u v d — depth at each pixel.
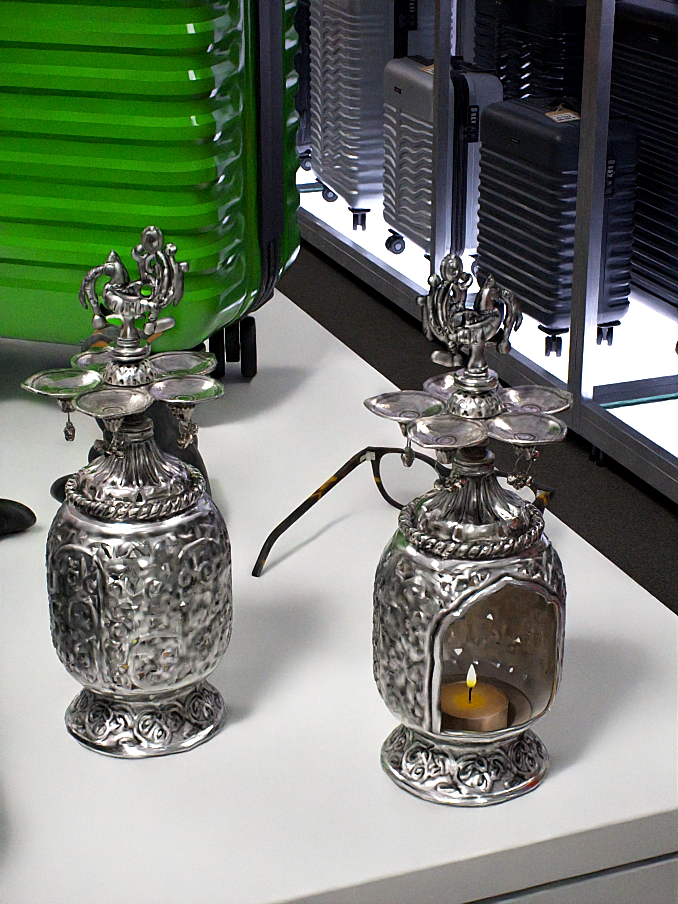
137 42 1.133
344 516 1.142
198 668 0.862
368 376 1.395
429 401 0.814
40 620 1.007
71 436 0.834
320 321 4.722
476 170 4.398
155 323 0.827
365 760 0.868
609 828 0.820
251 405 1.334
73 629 0.850
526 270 3.957
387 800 0.835
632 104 3.982
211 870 0.784
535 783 0.844
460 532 0.869
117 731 0.873
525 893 0.819
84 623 0.843
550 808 0.829
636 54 3.936
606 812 0.826
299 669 0.954
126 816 0.823
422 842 0.803
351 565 1.074
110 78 1.147
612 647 0.977
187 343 1.217
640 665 0.958
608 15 3.395
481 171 4.088
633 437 3.505
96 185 1.183
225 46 1.175
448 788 0.833
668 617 1.010
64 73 1.157
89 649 0.847
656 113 3.891
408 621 0.802
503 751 0.839
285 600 1.030
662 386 3.783
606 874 0.833
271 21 1.232
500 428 0.785
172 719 0.877
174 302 0.824
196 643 0.853
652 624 1.002
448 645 0.891
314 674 0.948
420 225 4.477
